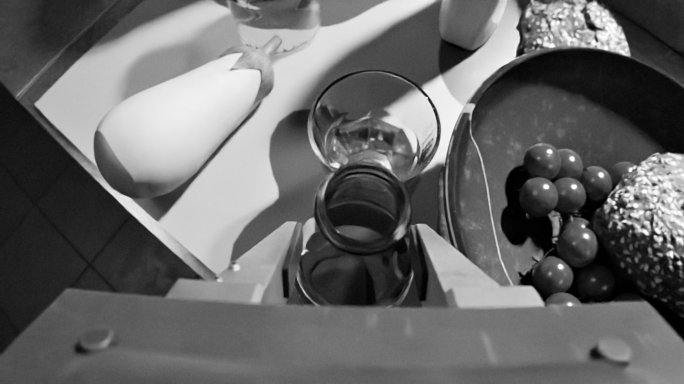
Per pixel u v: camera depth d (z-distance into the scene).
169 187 0.296
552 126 0.310
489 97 0.289
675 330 0.246
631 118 0.305
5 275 1.114
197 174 0.341
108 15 0.412
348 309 0.075
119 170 0.270
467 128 0.280
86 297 0.076
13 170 1.235
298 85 0.369
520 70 0.293
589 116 0.310
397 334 0.069
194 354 0.063
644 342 0.063
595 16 0.343
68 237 1.155
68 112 0.366
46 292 1.097
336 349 0.065
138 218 0.332
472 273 0.109
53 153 1.253
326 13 0.398
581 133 0.311
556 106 0.309
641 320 0.068
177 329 0.069
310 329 0.070
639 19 0.390
